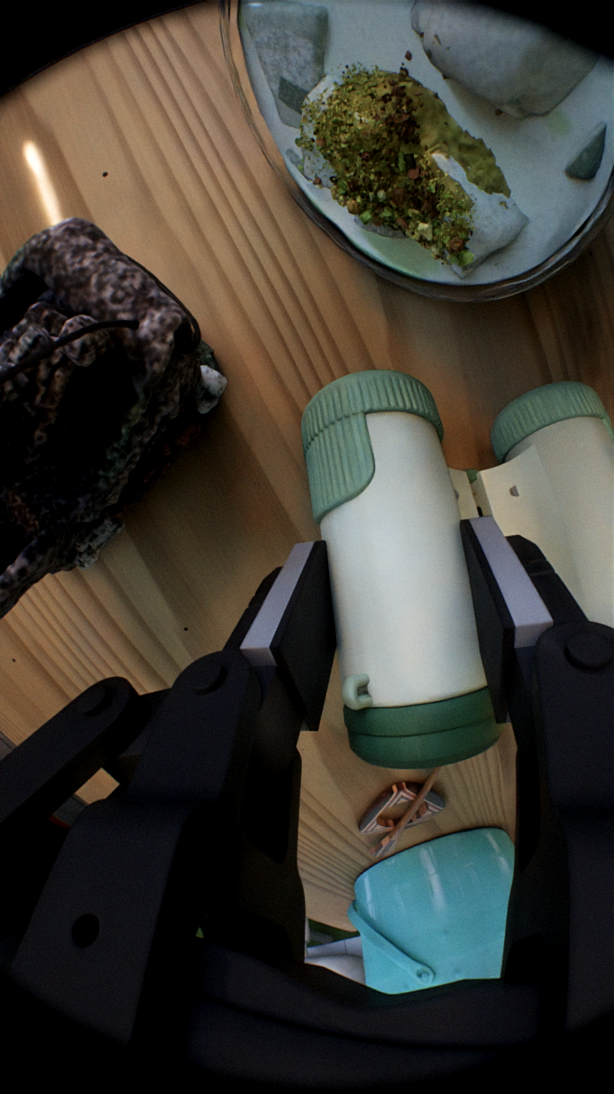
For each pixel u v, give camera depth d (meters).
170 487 0.110
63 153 0.062
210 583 0.124
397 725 0.058
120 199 0.074
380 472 0.072
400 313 0.101
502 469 0.100
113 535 0.082
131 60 0.052
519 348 0.111
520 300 0.104
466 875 0.202
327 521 0.079
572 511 0.083
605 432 0.085
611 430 0.085
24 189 0.064
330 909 0.286
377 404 0.075
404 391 0.078
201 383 0.078
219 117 0.068
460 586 0.067
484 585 0.051
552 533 0.087
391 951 0.166
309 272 0.093
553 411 0.087
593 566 0.077
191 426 0.075
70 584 0.115
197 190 0.077
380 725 0.060
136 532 0.113
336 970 0.577
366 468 0.072
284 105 0.052
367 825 0.198
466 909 0.176
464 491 0.098
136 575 0.118
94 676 0.131
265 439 0.110
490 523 0.065
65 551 0.063
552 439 0.088
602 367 0.118
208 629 0.131
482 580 0.053
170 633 0.129
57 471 0.054
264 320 0.096
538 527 0.091
